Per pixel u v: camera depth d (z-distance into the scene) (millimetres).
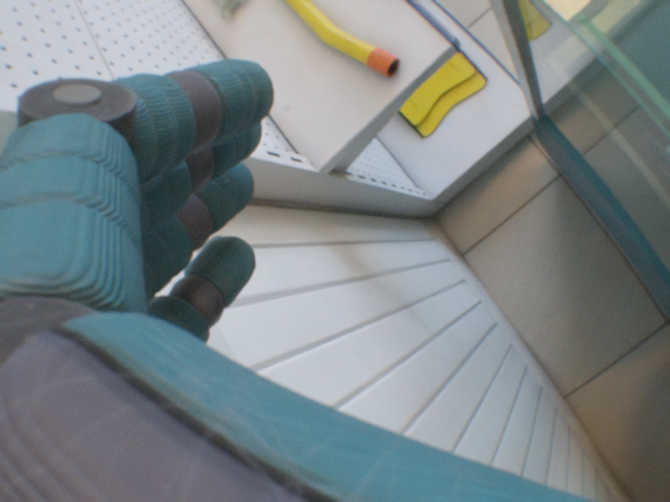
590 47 249
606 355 1066
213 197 104
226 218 108
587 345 1089
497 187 1182
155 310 102
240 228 516
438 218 1255
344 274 641
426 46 552
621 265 1047
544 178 1127
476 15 1180
